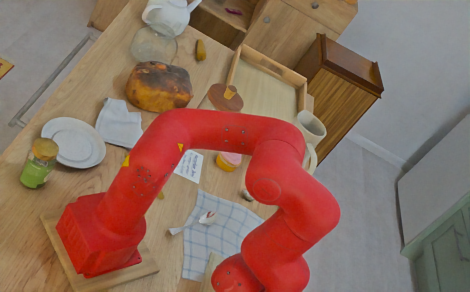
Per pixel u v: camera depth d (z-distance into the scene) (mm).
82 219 1013
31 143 1209
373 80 2750
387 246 3069
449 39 3237
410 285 2918
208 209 1307
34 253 1023
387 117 3589
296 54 3052
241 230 1306
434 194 3057
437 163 3190
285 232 888
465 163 2940
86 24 3302
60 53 2994
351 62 2788
